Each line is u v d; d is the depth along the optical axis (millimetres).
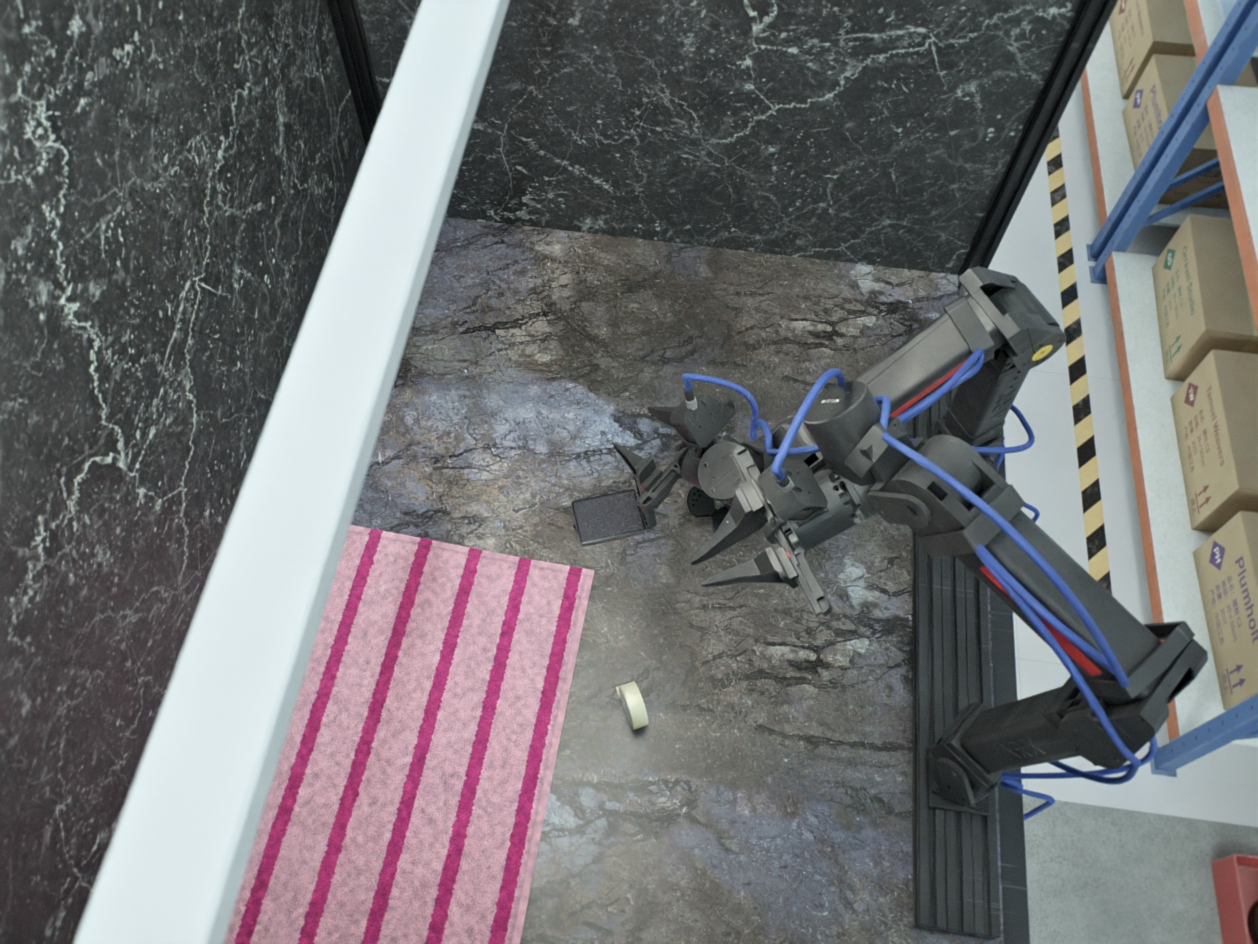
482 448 1464
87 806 994
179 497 1099
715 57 1344
